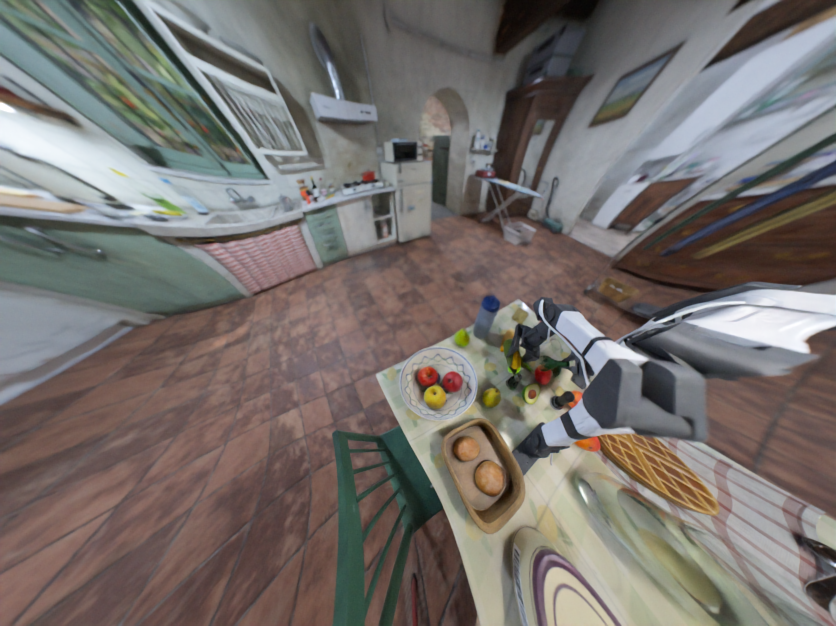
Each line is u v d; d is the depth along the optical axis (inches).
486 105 98.24
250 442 43.07
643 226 143.47
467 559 15.16
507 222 145.44
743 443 47.47
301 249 82.99
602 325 72.25
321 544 33.00
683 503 17.65
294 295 83.77
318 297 82.67
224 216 70.85
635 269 96.88
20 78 56.62
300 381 55.60
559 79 91.70
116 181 64.07
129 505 39.60
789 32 117.39
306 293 84.83
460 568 31.43
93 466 44.17
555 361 21.46
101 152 61.43
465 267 98.33
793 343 11.63
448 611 29.82
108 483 42.08
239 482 38.76
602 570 15.79
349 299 81.97
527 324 34.78
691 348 11.71
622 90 96.77
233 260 69.01
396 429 33.03
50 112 55.78
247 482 38.61
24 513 41.74
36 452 47.28
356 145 81.26
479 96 93.76
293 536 33.81
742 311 13.23
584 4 97.39
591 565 15.79
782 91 117.11
